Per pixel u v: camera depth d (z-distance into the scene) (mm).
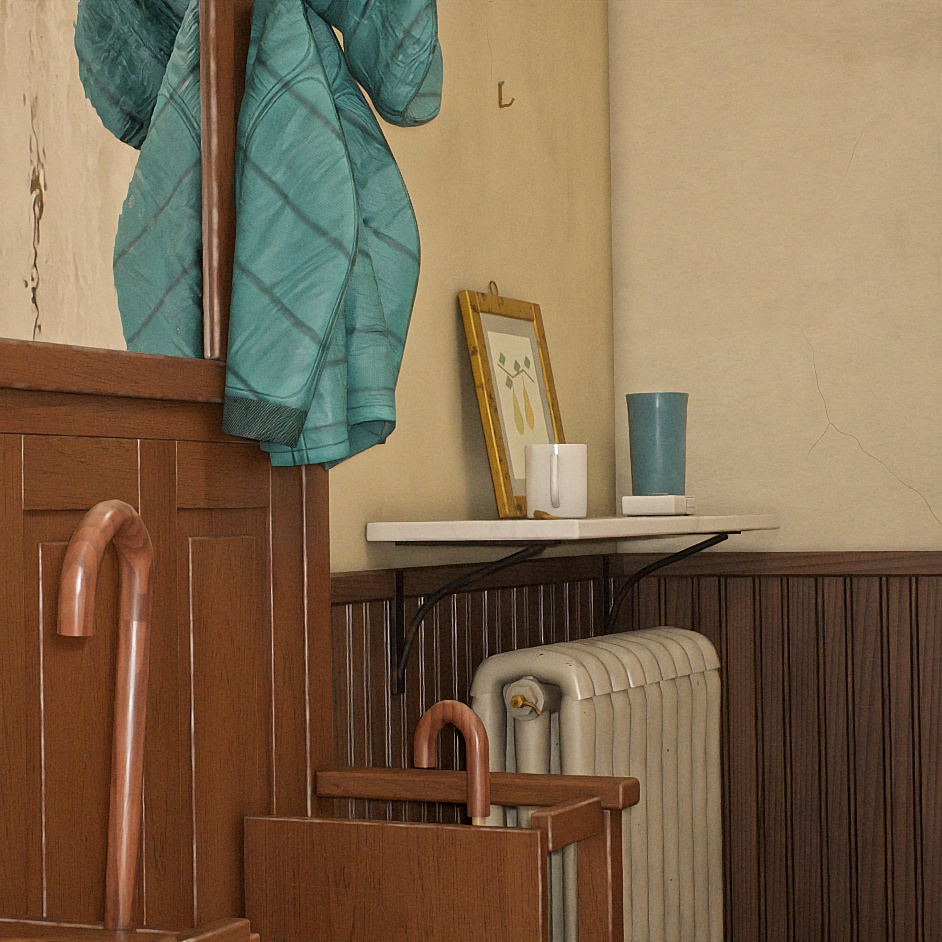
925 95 3378
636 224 3572
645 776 2958
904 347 3388
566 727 2775
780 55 3474
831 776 3418
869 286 3412
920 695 3362
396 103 2322
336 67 2434
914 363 3382
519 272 3234
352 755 2699
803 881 3436
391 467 2835
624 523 2789
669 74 3550
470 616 3023
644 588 3548
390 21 2311
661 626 3283
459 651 2987
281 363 2276
